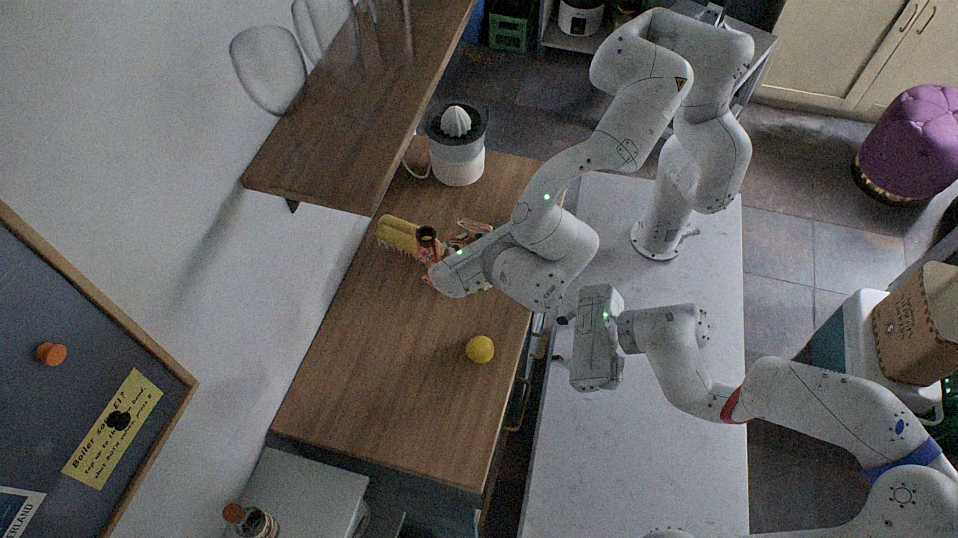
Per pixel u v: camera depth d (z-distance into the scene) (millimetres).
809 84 2715
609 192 1469
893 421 663
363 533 1282
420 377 1170
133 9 606
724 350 1239
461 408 1136
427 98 944
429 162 1479
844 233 2482
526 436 2018
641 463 1113
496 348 1205
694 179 1100
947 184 2419
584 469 1107
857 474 1956
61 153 564
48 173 556
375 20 1036
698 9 2527
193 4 684
